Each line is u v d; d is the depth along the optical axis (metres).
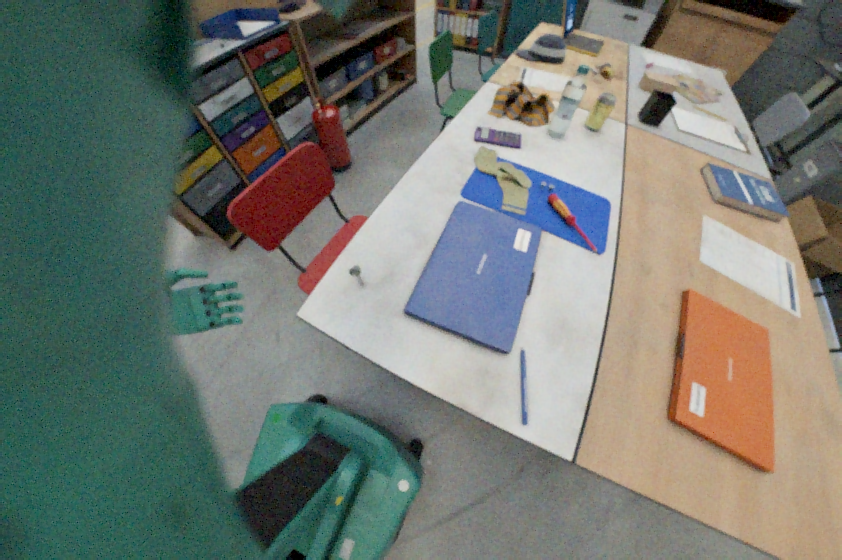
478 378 0.441
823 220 1.328
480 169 0.673
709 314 0.461
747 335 0.437
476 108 0.848
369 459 0.731
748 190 0.631
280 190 0.678
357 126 1.996
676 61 1.188
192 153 1.009
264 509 0.348
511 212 0.610
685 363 0.417
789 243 0.576
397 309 0.503
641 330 0.472
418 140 1.917
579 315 0.491
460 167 0.692
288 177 0.683
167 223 0.058
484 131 0.757
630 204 0.634
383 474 0.651
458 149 0.731
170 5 0.054
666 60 1.185
